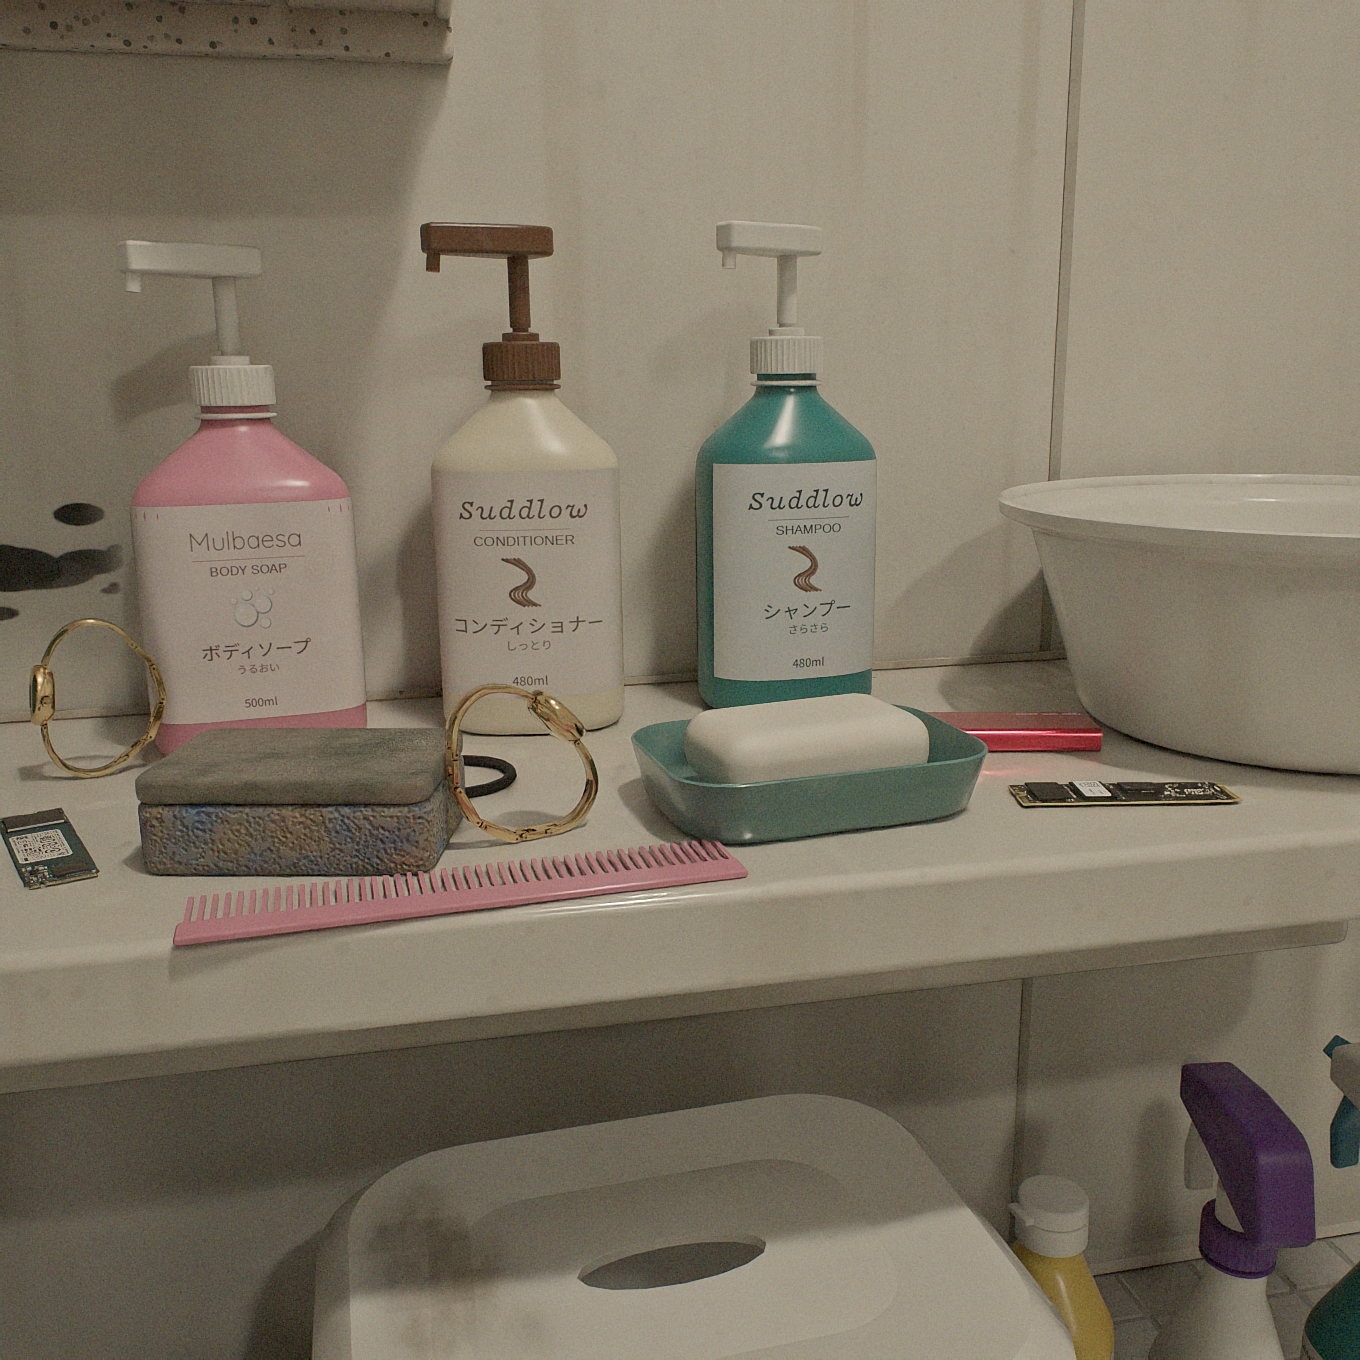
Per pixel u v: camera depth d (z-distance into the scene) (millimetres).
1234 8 661
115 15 547
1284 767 508
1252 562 472
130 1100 667
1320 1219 851
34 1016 366
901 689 651
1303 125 682
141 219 578
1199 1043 799
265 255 592
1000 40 640
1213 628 494
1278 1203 555
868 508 594
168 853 416
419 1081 697
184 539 520
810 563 585
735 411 653
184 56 568
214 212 584
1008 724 547
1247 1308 592
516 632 561
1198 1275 823
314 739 456
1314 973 806
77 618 610
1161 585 501
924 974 632
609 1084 721
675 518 659
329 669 550
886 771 443
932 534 689
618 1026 715
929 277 658
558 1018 597
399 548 633
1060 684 657
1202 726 517
